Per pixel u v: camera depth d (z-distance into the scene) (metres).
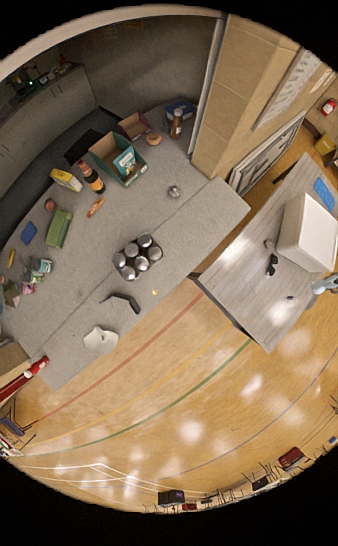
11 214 1.784
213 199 0.858
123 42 0.571
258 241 1.052
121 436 1.583
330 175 1.851
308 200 0.808
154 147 0.878
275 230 1.057
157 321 1.708
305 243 0.790
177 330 1.703
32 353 0.797
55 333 0.809
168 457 1.542
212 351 1.686
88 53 0.791
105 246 0.840
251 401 1.628
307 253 0.790
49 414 1.587
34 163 1.833
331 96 0.900
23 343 0.800
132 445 1.567
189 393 1.647
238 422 1.600
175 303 1.721
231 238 1.765
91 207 0.833
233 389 1.648
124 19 0.071
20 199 1.797
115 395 1.642
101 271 0.832
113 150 0.874
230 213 0.853
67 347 0.804
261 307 1.023
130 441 1.575
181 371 1.670
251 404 1.624
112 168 0.866
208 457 1.533
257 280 1.035
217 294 1.029
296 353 1.671
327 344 1.669
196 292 1.728
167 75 0.783
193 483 1.431
